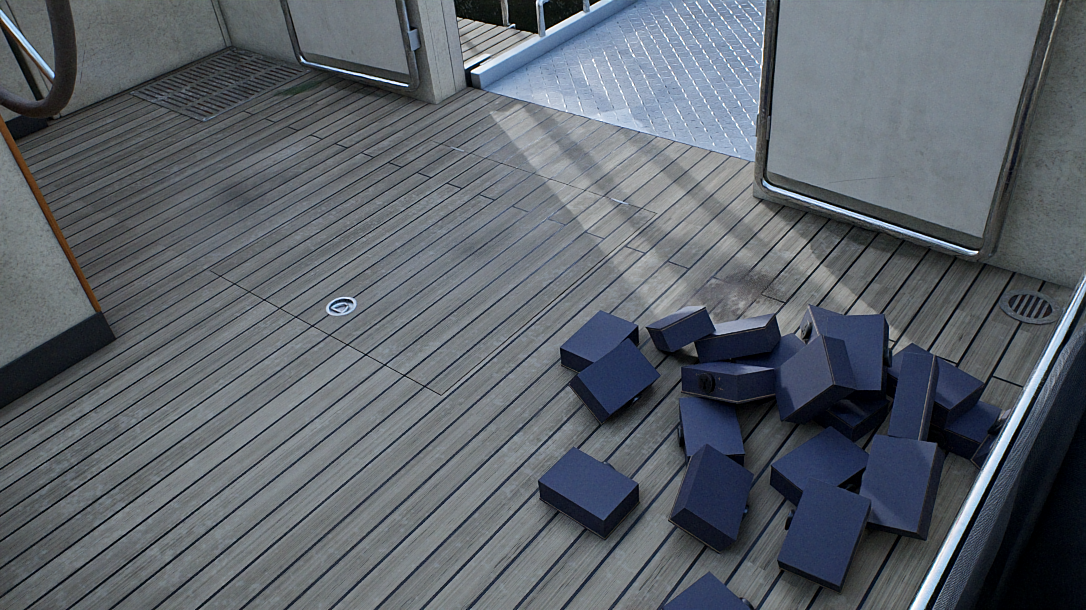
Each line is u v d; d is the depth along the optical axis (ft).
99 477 4.463
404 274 5.658
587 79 7.829
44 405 4.948
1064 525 1.539
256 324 5.374
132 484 4.403
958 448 4.055
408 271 5.682
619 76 7.819
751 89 7.367
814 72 5.097
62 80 4.479
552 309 5.228
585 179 6.419
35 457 4.621
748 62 7.809
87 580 3.958
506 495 4.131
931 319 4.851
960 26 4.399
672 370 4.712
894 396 4.198
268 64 8.793
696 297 5.192
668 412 4.466
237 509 4.211
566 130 7.072
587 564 3.787
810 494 3.661
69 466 4.545
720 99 7.269
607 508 3.845
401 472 4.305
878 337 4.118
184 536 4.109
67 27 4.168
